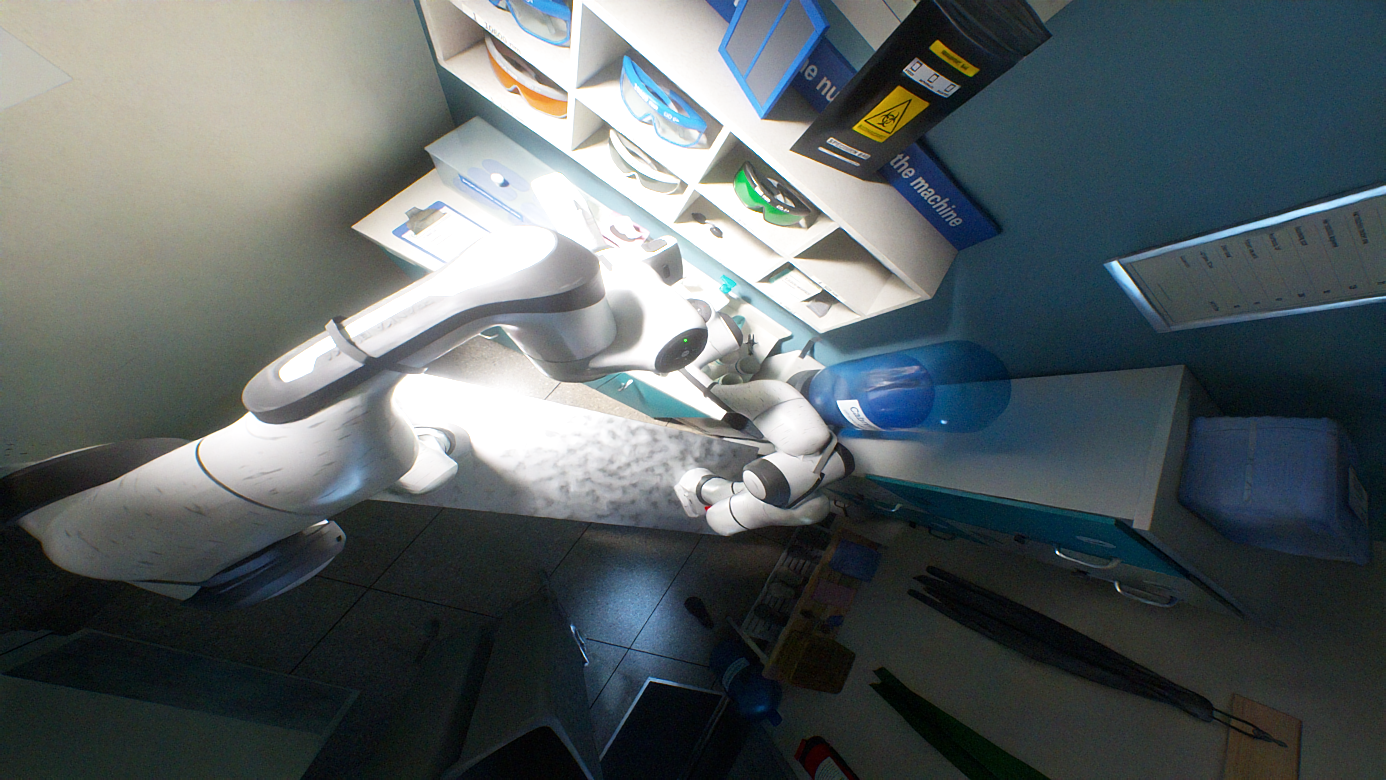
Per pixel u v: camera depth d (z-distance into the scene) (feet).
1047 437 2.420
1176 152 1.330
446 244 2.667
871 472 3.364
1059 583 4.269
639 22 1.330
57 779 2.702
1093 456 2.155
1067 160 1.484
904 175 1.771
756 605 6.333
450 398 3.040
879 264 2.373
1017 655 4.124
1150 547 2.048
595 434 3.501
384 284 3.608
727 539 6.733
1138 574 2.610
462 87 2.463
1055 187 1.590
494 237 0.733
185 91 1.568
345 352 0.646
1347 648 2.796
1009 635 3.983
